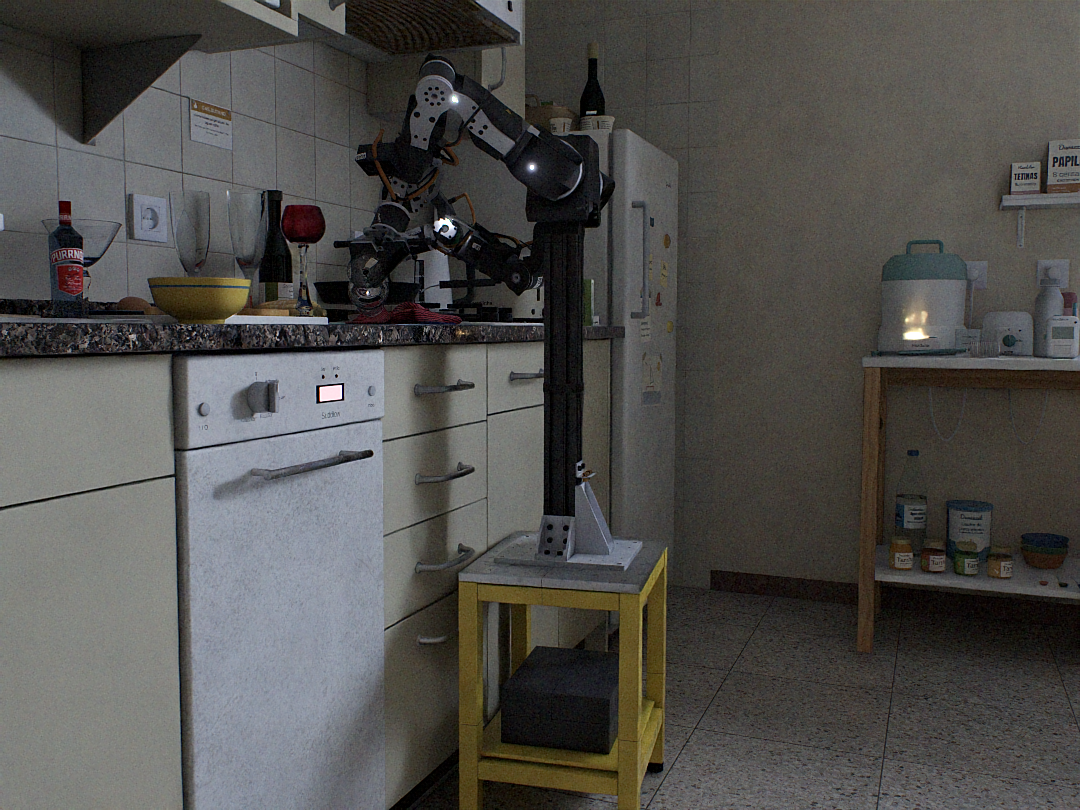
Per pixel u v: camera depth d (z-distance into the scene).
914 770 1.995
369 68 2.543
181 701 1.167
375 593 1.542
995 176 2.956
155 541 1.114
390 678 1.611
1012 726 2.217
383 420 1.566
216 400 1.182
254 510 1.261
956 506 2.857
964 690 2.437
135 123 1.827
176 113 1.924
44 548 0.975
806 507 3.230
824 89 3.122
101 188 1.758
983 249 2.981
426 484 1.705
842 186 3.121
